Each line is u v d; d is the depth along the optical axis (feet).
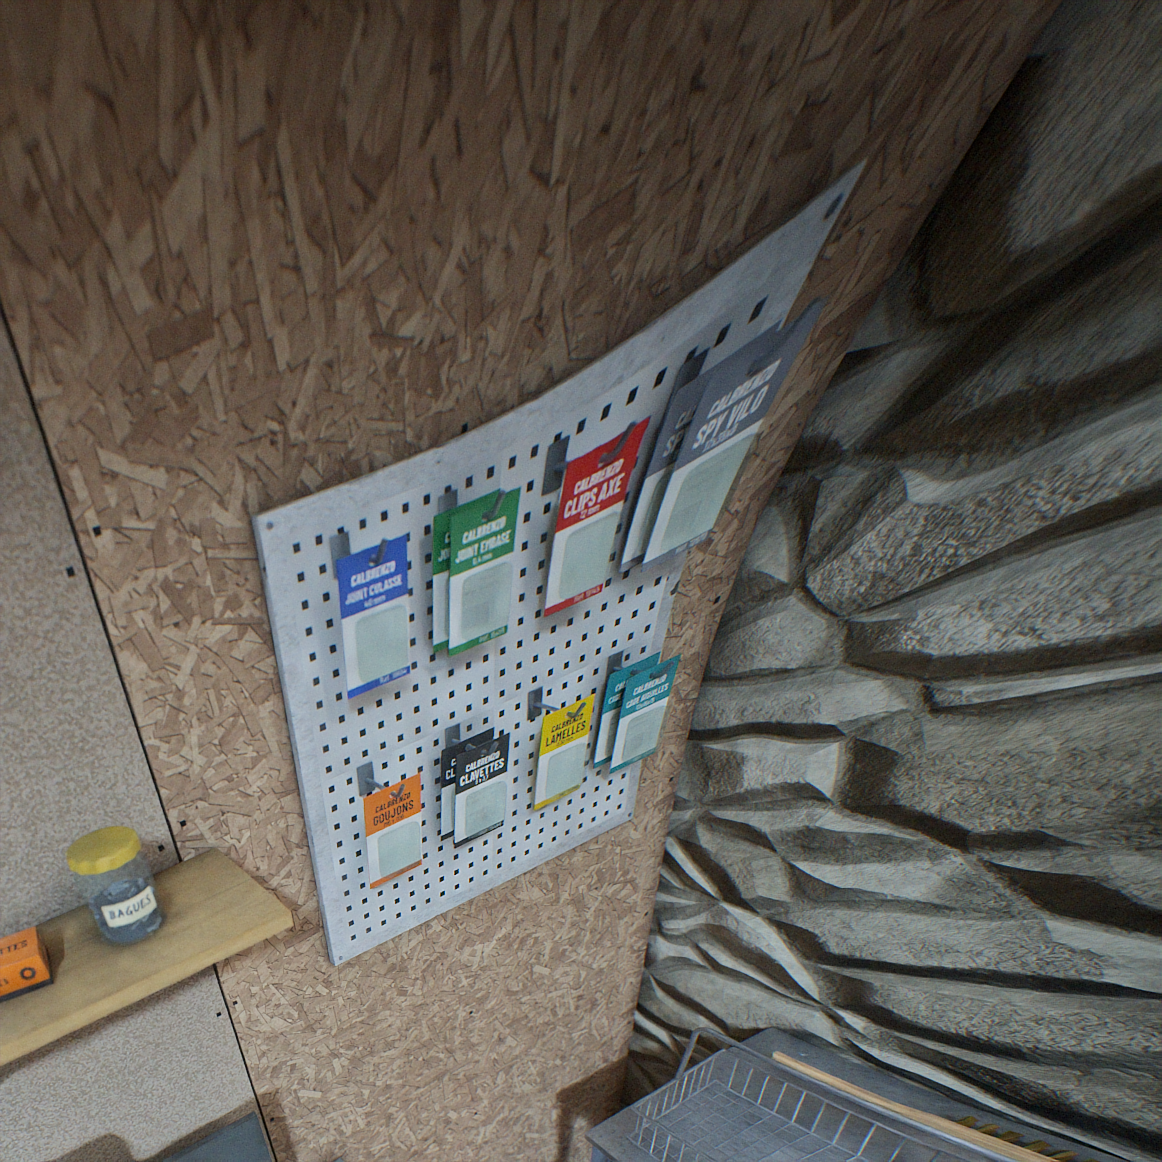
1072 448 2.775
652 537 2.720
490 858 3.473
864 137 2.682
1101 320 2.735
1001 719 2.973
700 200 2.523
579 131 2.296
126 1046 3.159
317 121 2.016
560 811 3.521
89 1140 3.348
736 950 4.057
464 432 2.465
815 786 3.382
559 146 2.284
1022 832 3.060
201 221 1.963
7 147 1.806
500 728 3.089
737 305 2.648
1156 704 2.825
